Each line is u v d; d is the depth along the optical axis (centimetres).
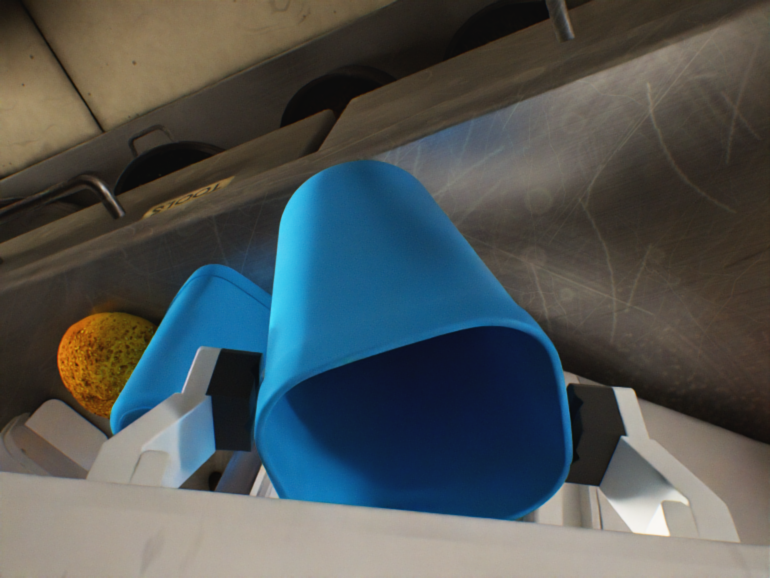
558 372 14.8
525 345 16.5
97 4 120.2
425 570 11.8
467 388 20.2
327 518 12.5
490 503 17.6
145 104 128.3
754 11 29.6
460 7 93.5
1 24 124.7
